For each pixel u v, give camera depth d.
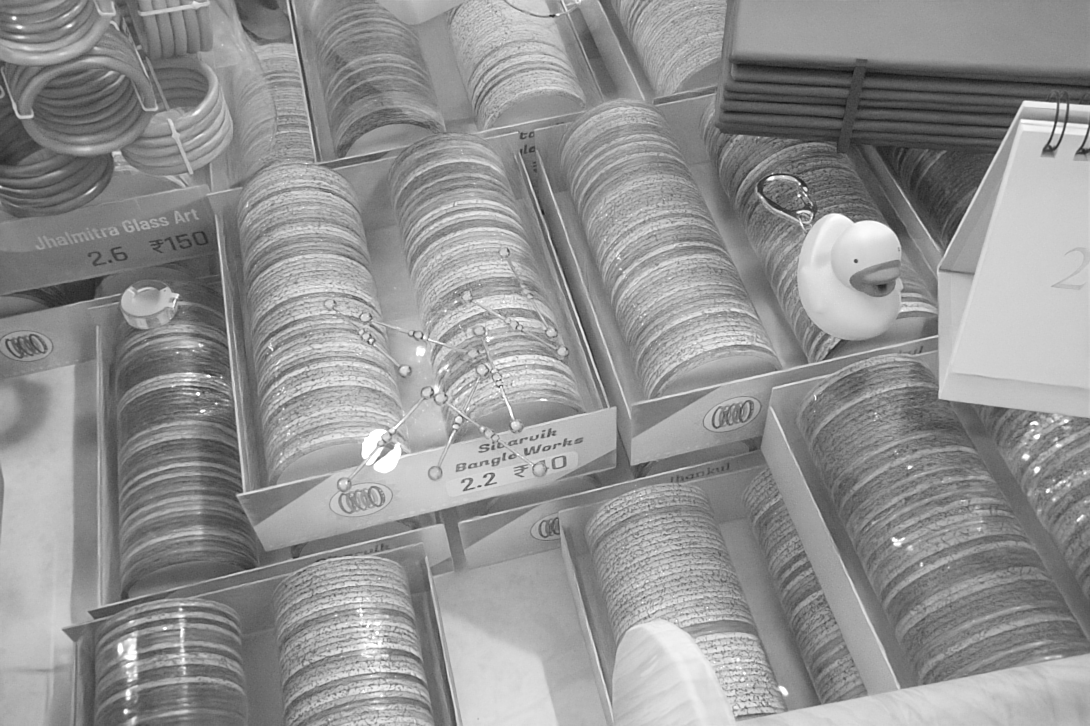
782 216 0.420
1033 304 0.338
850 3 0.428
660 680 0.258
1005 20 0.417
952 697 0.278
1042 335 0.344
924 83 0.414
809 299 0.385
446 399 0.375
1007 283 0.336
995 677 0.285
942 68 0.406
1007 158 0.333
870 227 0.363
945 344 0.384
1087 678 0.286
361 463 0.364
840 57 0.410
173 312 0.407
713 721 0.237
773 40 0.417
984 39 0.411
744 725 0.269
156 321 0.403
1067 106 0.301
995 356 0.352
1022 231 0.325
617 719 0.296
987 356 0.352
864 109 0.429
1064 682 0.284
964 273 0.402
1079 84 0.407
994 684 0.283
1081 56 0.403
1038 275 0.332
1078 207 0.317
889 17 0.422
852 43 0.414
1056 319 0.340
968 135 0.429
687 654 0.251
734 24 0.433
